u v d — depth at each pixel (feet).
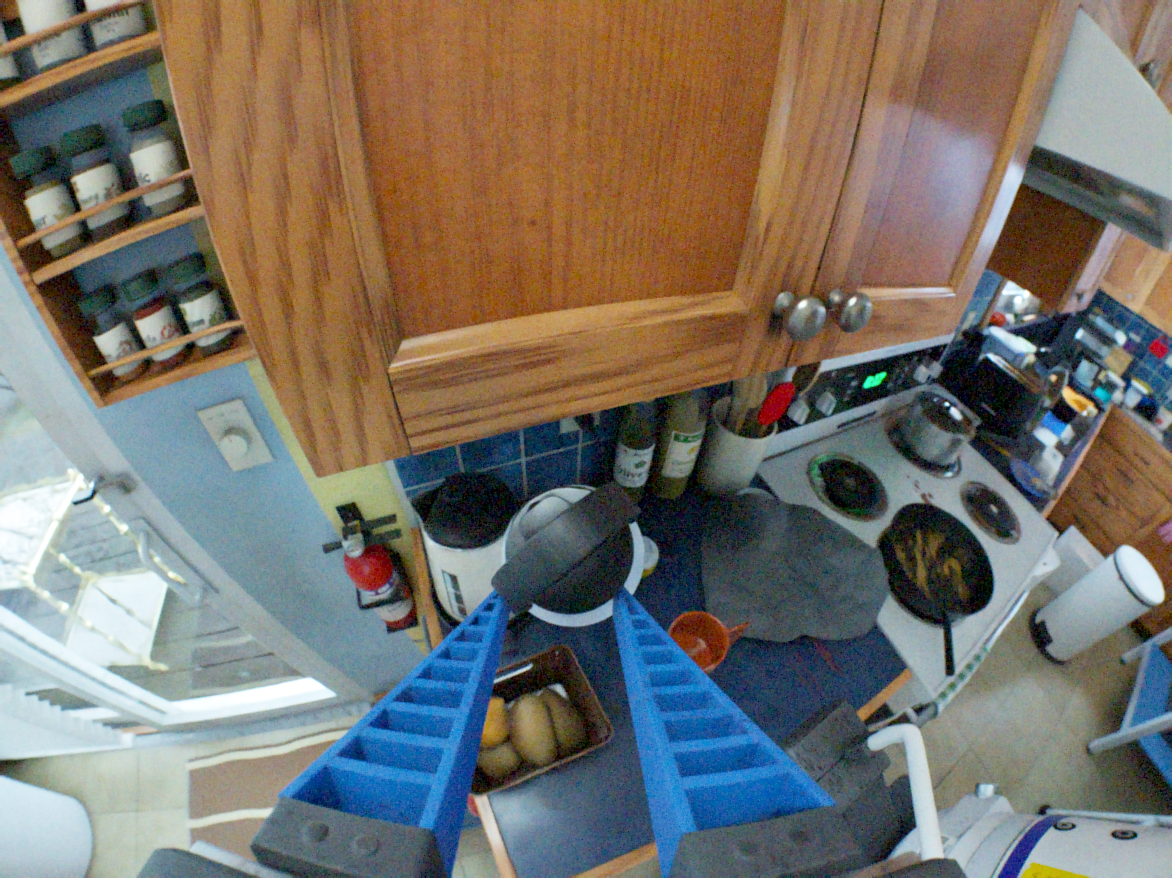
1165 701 2.457
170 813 2.617
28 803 1.615
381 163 0.449
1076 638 3.637
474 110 0.447
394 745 0.255
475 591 1.702
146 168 0.729
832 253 0.802
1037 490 2.689
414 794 0.221
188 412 1.408
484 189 0.525
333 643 2.971
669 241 0.689
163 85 0.694
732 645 1.947
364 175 0.440
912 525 2.412
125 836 2.238
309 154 0.383
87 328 0.941
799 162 0.622
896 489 2.731
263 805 2.999
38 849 1.427
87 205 0.686
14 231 0.577
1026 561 2.193
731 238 0.727
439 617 2.016
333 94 0.351
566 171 0.548
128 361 1.005
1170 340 3.646
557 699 1.608
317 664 3.113
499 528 1.586
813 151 0.614
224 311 1.169
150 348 1.033
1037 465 2.860
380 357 0.602
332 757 0.225
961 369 4.231
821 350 1.022
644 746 0.308
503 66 0.419
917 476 2.834
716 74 0.502
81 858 1.800
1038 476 2.784
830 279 0.855
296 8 0.266
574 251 0.641
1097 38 0.450
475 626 0.443
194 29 0.230
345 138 0.396
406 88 0.397
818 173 0.650
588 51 0.435
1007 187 0.868
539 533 0.392
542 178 0.543
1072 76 0.569
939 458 2.824
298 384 0.569
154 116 0.671
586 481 2.725
